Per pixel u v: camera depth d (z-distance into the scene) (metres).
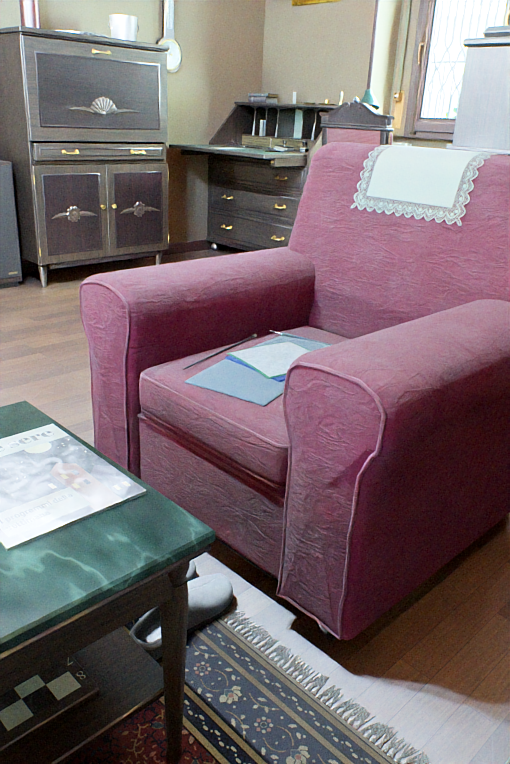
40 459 1.011
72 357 2.677
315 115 4.272
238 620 1.331
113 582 0.767
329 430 1.072
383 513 1.137
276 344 1.619
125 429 1.569
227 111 4.649
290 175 4.139
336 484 1.090
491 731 1.118
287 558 1.241
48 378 2.460
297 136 4.638
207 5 4.269
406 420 1.021
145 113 3.722
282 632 1.309
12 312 3.209
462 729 1.119
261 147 4.545
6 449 1.035
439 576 1.494
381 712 1.143
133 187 3.817
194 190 4.660
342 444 1.058
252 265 1.718
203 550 0.865
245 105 4.693
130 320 1.450
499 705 1.169
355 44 4.156
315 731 1.096
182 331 1.558
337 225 1.786
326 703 1.155
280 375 1.430
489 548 1.603
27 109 3.263
